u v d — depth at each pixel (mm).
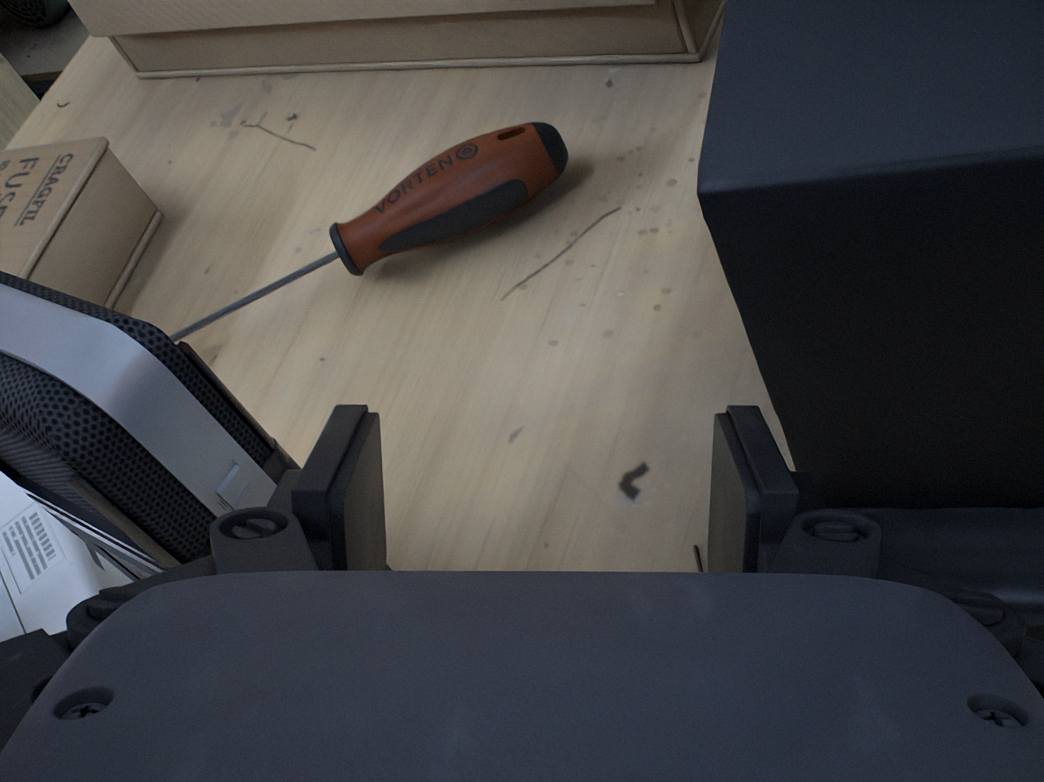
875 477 237
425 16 412
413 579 132
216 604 126
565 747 96
